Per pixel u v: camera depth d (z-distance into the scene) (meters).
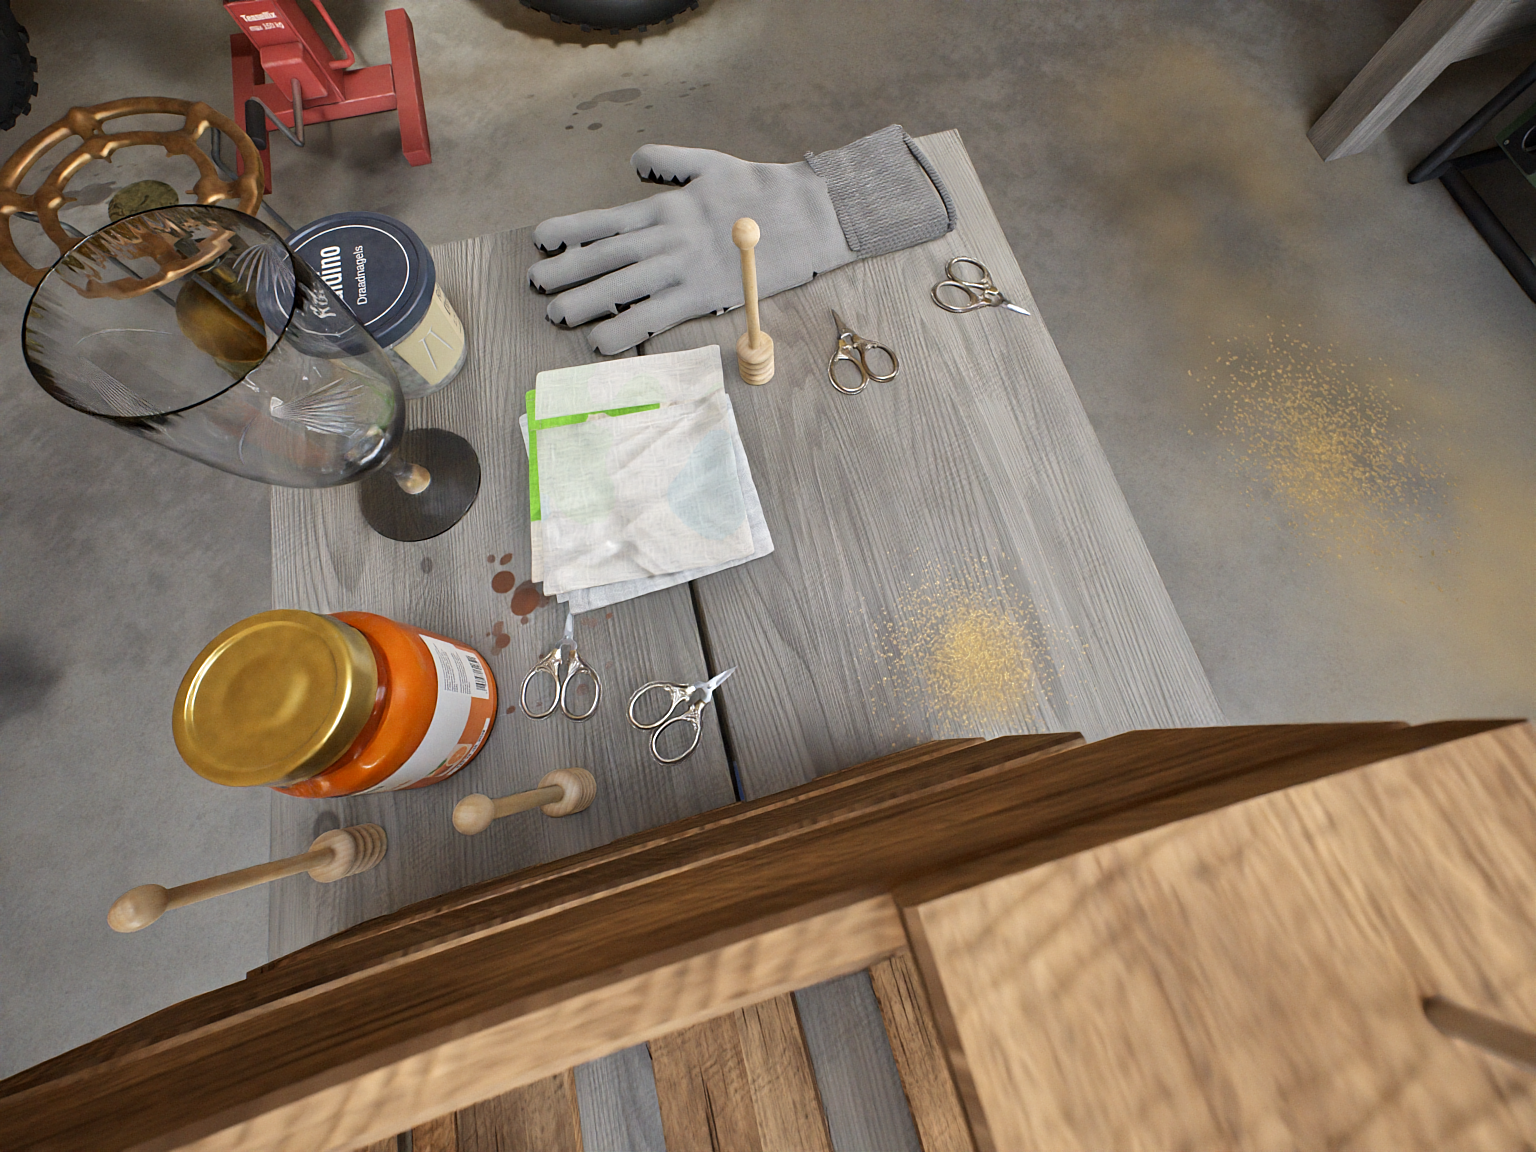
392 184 1.235
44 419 1.096
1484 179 1.155
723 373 0.375
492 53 1.334
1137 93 1.248
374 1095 0.067
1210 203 1.164
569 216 0.391
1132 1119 0.054
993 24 1.316
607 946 0.082
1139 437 1.029
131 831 0.895
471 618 0.335
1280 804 0.060
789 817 0.171
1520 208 1.134
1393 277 1.103
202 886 0.219
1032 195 1.183
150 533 1.028
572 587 0.326
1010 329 0.379
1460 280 1.096
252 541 1.020
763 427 0.364
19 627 0.988
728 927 0.073
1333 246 1.126
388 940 0.176
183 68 1.335
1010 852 0.067
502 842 0.301
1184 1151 0.053
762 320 0.386
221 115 0.858
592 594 0.330
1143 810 0.068
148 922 0.201
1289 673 0.911
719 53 1.317
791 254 0.378
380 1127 0.066
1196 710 0.310
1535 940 0.057
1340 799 0.060
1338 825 0.060
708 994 0.069
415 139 1.228
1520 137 0.991
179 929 0.856
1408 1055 0.055
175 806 0.902
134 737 0.933
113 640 0.977
